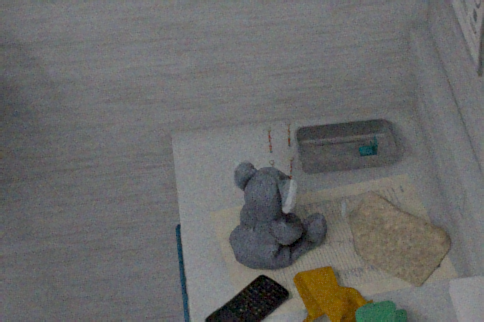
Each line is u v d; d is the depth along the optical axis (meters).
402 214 2.537
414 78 2.774
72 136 2.766
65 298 3.104
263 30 2.639
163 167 2.858
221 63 2.683
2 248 2.965
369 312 2.325
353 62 2.724
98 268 3.048
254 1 2.587
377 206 2.566
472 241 2.290
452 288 1.684
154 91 2.711
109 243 2.997
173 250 3.039
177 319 3.205
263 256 2.443
